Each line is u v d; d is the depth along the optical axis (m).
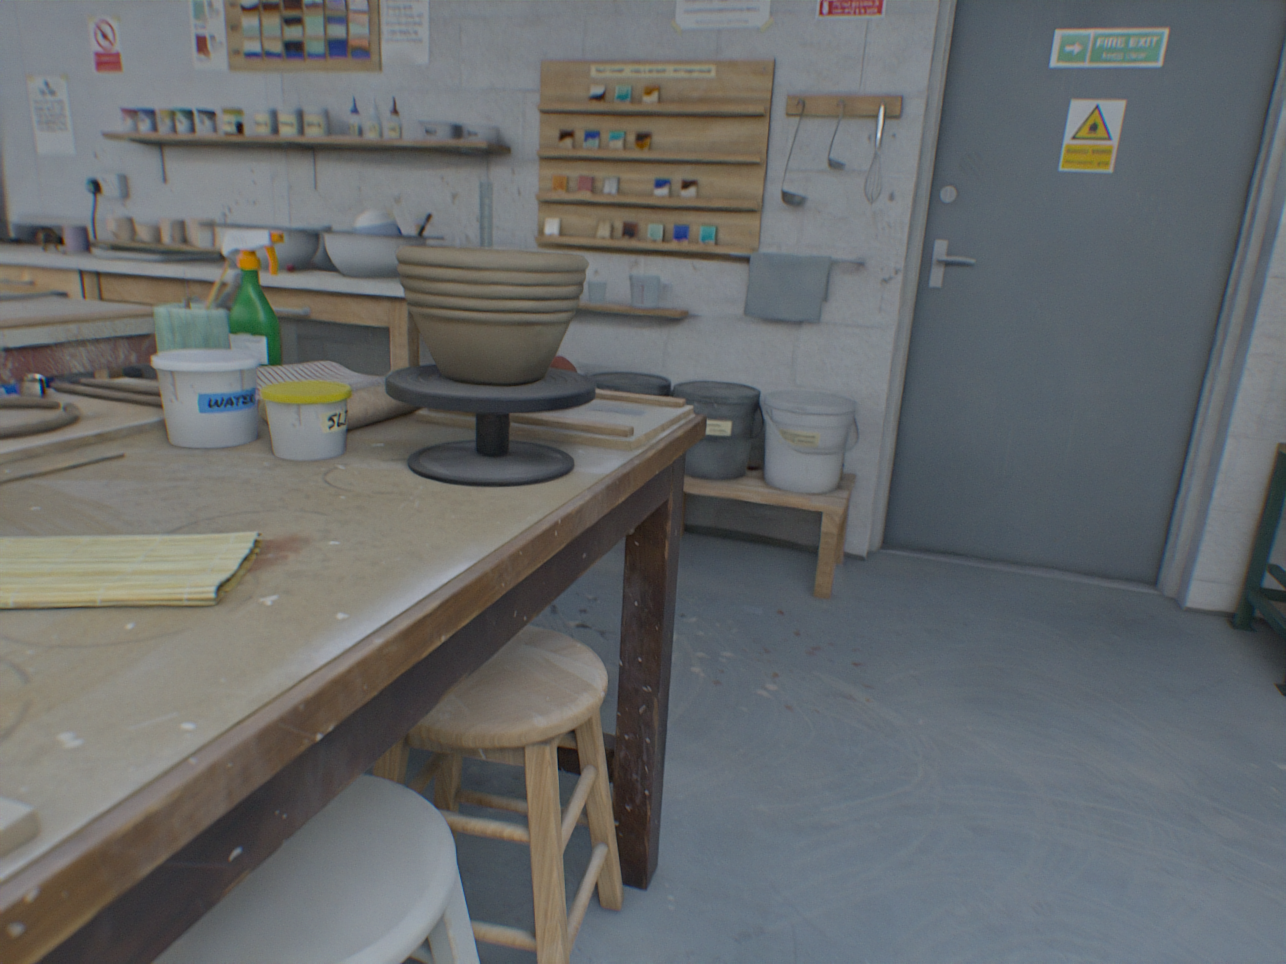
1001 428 2.900
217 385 0.935
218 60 3.270
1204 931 1.404
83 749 0.418
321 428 0.922
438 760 1.273
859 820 1.628
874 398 2.826
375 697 0.581
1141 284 2.669
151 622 0.549
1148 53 2.517
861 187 2.678
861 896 1.439
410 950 0.722
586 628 2.350
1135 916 1.428
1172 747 1.931
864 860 1.523
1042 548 2.954
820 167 2.701
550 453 0.986
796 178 2.731
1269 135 2.453
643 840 1.396
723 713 1.968
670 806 1.638
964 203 2.766
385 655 0.545
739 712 1.976
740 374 2.944
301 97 3.206
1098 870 1.531
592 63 2.823
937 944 1.348
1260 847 1.615
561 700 1.081
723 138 2.753
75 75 3.493
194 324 1.250
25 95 3.597
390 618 0.573
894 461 3.038
